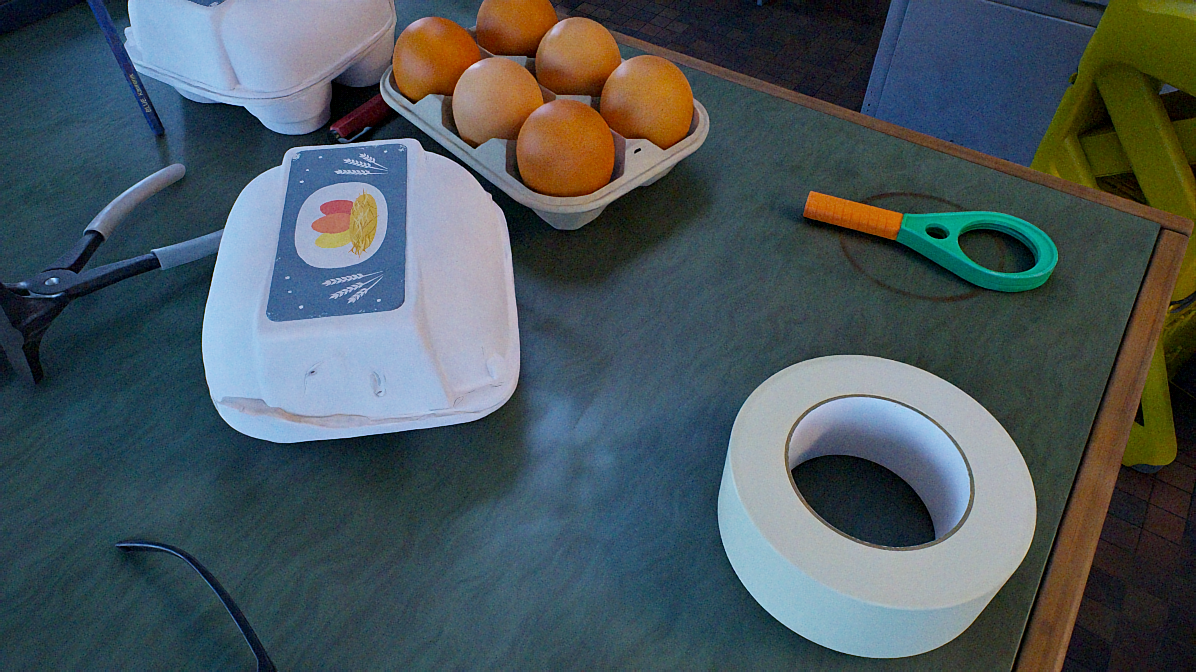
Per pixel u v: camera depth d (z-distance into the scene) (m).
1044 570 0.390
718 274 0.515
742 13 2.456
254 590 0.380
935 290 0.506
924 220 0.531
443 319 0.382
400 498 0.411
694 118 0.561
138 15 0.568
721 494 0.392
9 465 0.424
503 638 0.366
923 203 0.560
